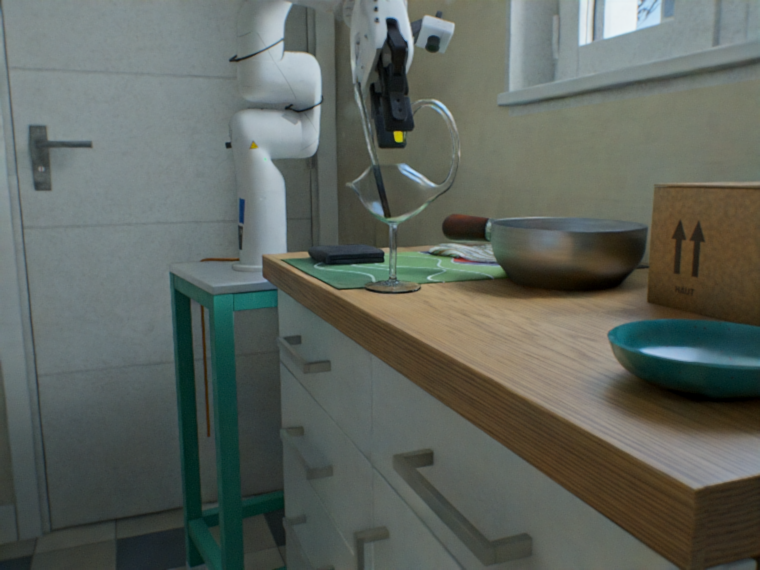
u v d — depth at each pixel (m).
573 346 0.513
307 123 1.307
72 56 1.700
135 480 1.917
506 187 1.355
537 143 1.245
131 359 1.863
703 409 0.375
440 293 0.744
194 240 1.876
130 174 1.791
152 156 1.804
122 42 1.736
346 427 0.823
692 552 0.286
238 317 1.953
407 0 1.739
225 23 1.819
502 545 0.437
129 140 1.777
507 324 0.590
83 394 1.832
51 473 1.833
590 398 0.395
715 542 0.290
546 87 1.159
